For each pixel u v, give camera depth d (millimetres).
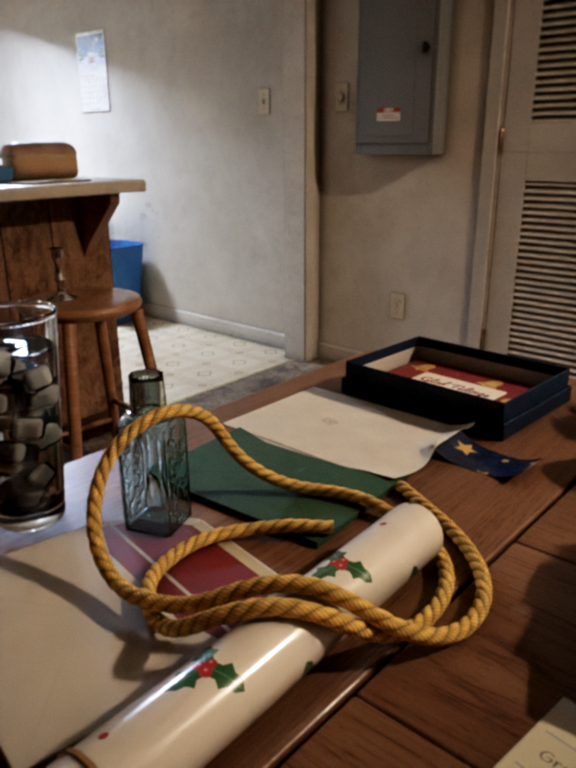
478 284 2780
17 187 1939
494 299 2764
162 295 4187
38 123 4613
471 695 363
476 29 2545
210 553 489
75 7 4052
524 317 2723
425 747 332
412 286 3002
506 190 2621
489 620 419
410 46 2624
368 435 679
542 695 362
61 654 388
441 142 2717
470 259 2790
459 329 2902
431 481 589
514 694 363
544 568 468
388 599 439
